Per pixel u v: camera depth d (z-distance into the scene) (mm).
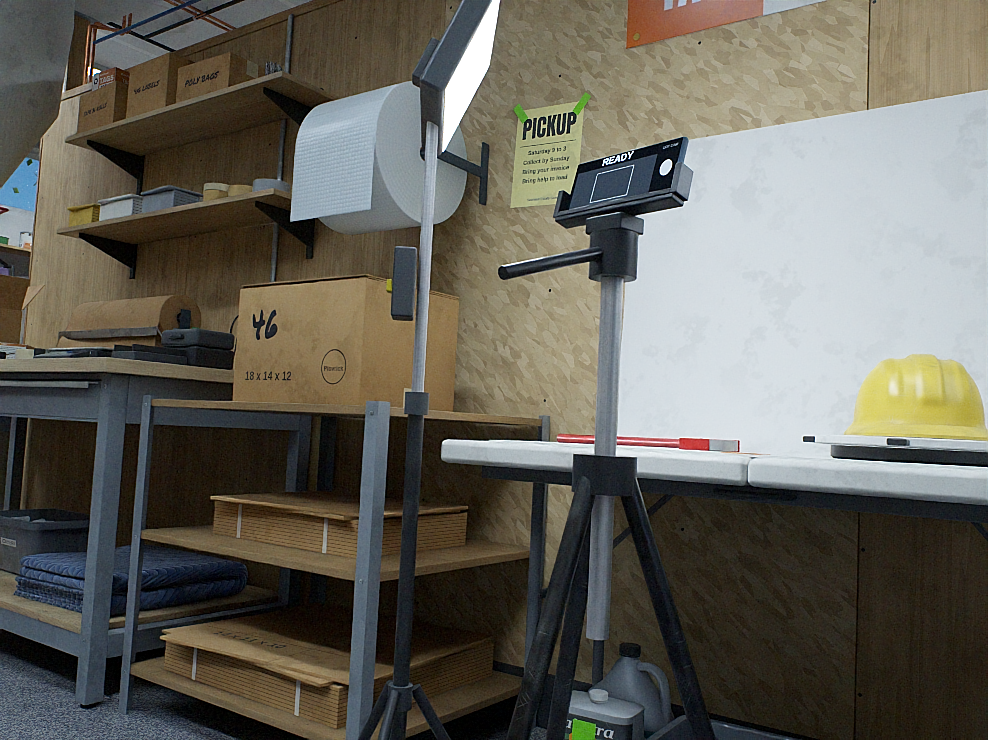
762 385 1863
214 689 2022
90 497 3574
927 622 1731
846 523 1837
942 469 1167
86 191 3806
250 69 2929
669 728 1701
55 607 2431
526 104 2430
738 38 2075
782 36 2011
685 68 2150
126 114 3191
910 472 1183
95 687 2204
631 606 2111
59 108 3694
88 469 3601
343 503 2142
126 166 3489
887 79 1866
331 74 2924
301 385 2082
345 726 1819
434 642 2163
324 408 1841
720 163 2000
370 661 1726
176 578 2518
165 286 3389
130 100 3182
